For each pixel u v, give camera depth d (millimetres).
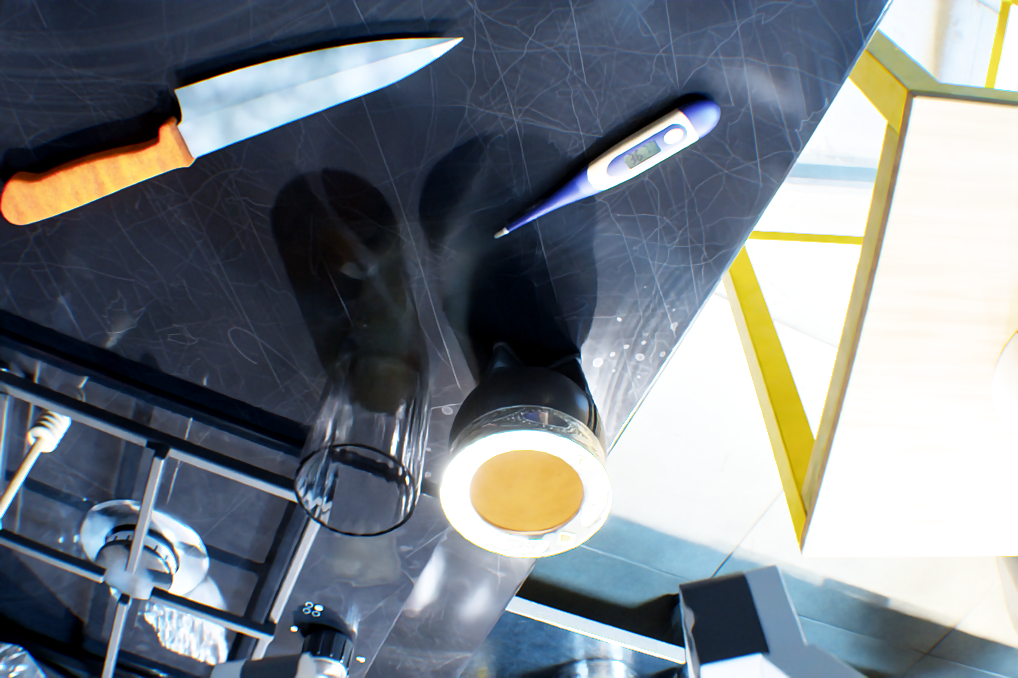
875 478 809
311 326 563
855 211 1450
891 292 707
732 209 511
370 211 520
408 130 494
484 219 521
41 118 494
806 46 459
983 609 1951
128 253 540
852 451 793
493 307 551
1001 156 640
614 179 494
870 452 793
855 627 1985
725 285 1278
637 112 483
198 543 655
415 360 574
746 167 497
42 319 568
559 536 508
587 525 502
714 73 470
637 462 1745
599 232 522
